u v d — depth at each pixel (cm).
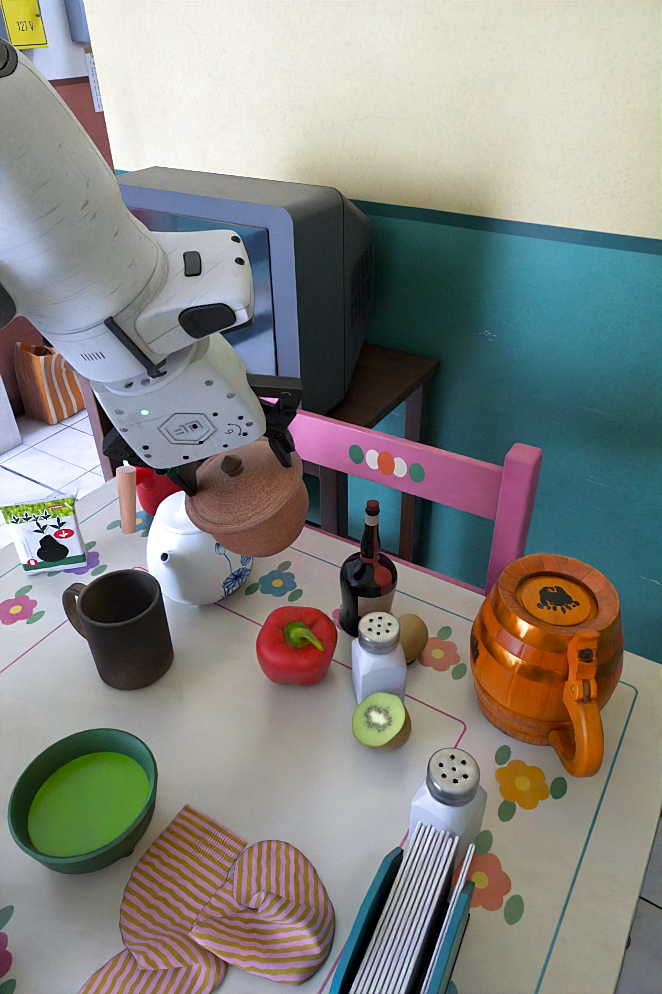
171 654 72.8
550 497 128.4
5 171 30.8
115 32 128.5
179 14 119.6
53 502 80.6
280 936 51.2
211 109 125.7
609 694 60.7
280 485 57.4
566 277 106.8
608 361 109.8
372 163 114.4
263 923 52.1
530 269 109.1
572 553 132.1
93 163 34.2
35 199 32.1
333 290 96.3
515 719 62.5
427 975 42.0
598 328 108.1
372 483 151.3
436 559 152.4
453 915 43.8
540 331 113.4
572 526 129.0
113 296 37.7
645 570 125.4
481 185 106.7
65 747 58.9
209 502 58.2
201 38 119.7
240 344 98.4
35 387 262.5
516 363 118.5
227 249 41.9
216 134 127.8
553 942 51.2
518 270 110.3
